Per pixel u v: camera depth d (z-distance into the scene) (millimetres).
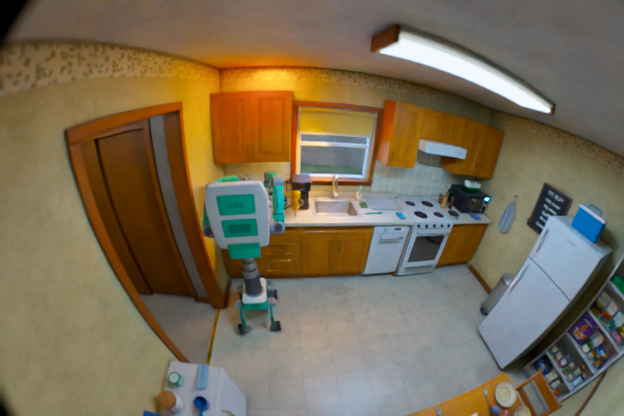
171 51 832
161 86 910
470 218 2692
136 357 681
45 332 226
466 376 1671
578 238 1036
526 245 2093
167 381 858
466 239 2855
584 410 419
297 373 1735
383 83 2164
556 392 1104
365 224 2371
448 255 2958
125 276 722
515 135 2139
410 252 2701
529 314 1453
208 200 1330
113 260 648
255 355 1833
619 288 720
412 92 2249
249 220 1505
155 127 1261
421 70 1392
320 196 2785
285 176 2590
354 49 1111
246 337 1987
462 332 2157
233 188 1326
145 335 806
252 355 1827
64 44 186
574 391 830
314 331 2158
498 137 2351
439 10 406
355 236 2491
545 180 1779
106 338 520
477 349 1935
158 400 673
